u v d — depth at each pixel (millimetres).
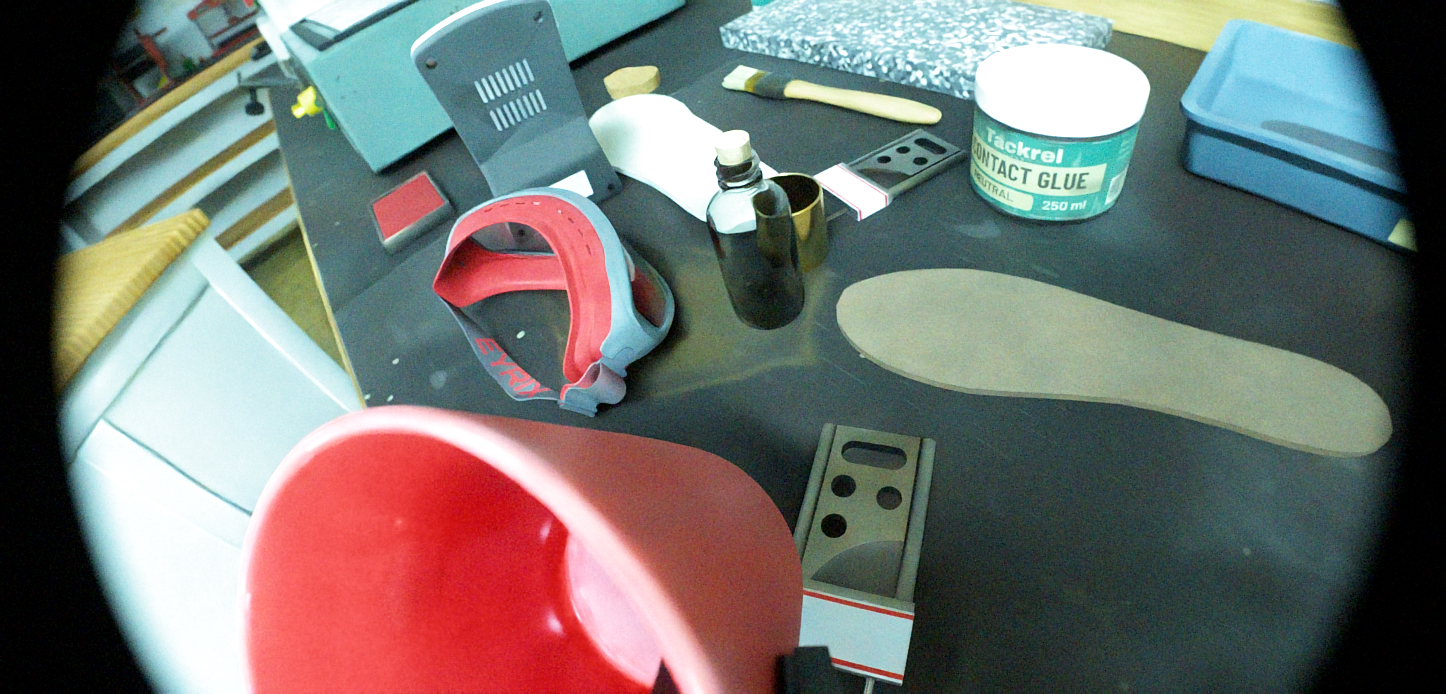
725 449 247
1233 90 347
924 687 168
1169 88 369
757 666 71
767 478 233
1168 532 180
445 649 125
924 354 253
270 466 731
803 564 199
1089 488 199
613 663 156
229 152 2103
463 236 305
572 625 159
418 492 110
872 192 337
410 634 119
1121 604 169
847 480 223
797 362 271
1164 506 186
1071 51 290
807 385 261
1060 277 271
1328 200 243
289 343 773
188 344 622
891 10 504
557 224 269
